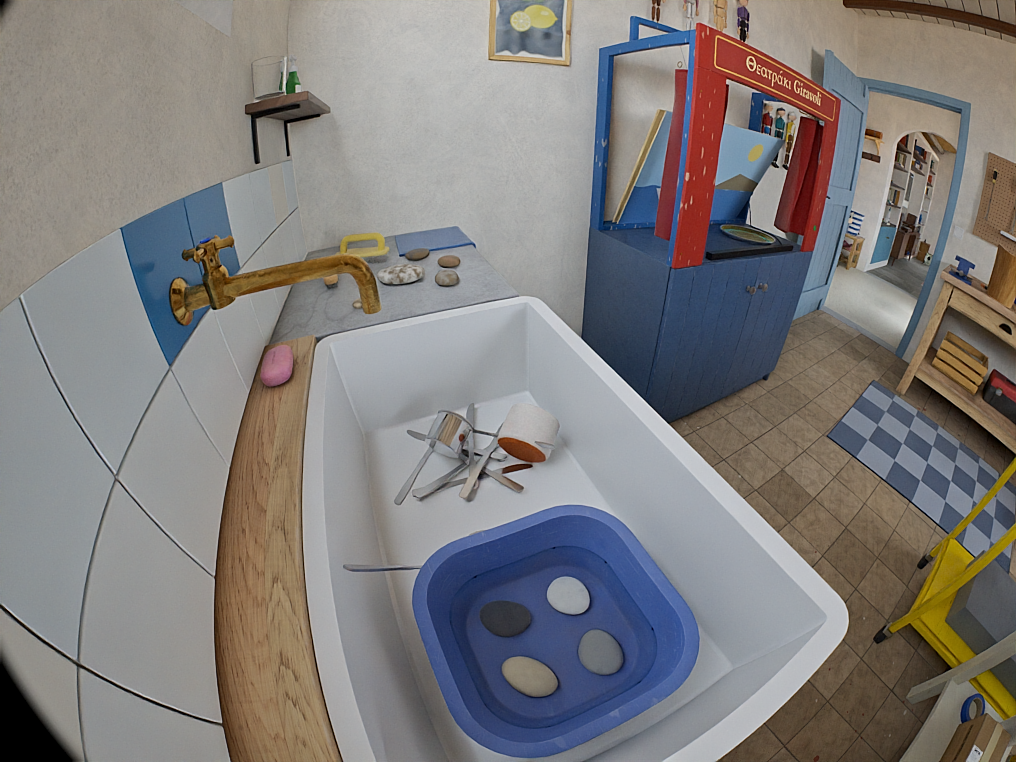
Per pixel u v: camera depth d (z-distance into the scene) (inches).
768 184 75.35
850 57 68.16
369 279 14.81
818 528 43.46
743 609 12.79
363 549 15.83
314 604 8.94
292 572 9.46
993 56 28.57
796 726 19.29
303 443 15.45
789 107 66.89
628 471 20.45
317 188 38.44
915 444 54.82
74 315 4.09
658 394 55.62
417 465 25.62
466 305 28.95
